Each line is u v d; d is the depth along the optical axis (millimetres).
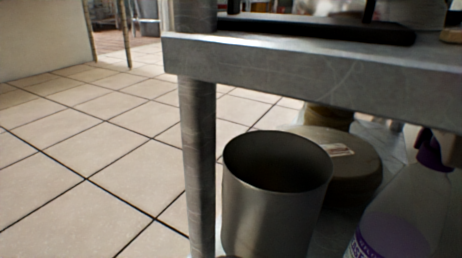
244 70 197
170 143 997
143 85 1630
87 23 2013
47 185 763
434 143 236
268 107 1326
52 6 1831
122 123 1147
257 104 1360
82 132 1068
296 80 178
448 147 209
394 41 182
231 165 416
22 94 1485
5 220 635
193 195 309
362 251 305
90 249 569
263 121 1177
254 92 1527
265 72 188
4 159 881
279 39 194
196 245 358
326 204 504
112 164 868
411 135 843
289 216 305
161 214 672
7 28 1625
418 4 280
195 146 272
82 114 1231
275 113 1258
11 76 1722
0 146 958
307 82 175
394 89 148
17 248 563
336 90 167
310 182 408
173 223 646
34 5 1726
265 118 1206
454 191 440
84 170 834
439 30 299
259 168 457
